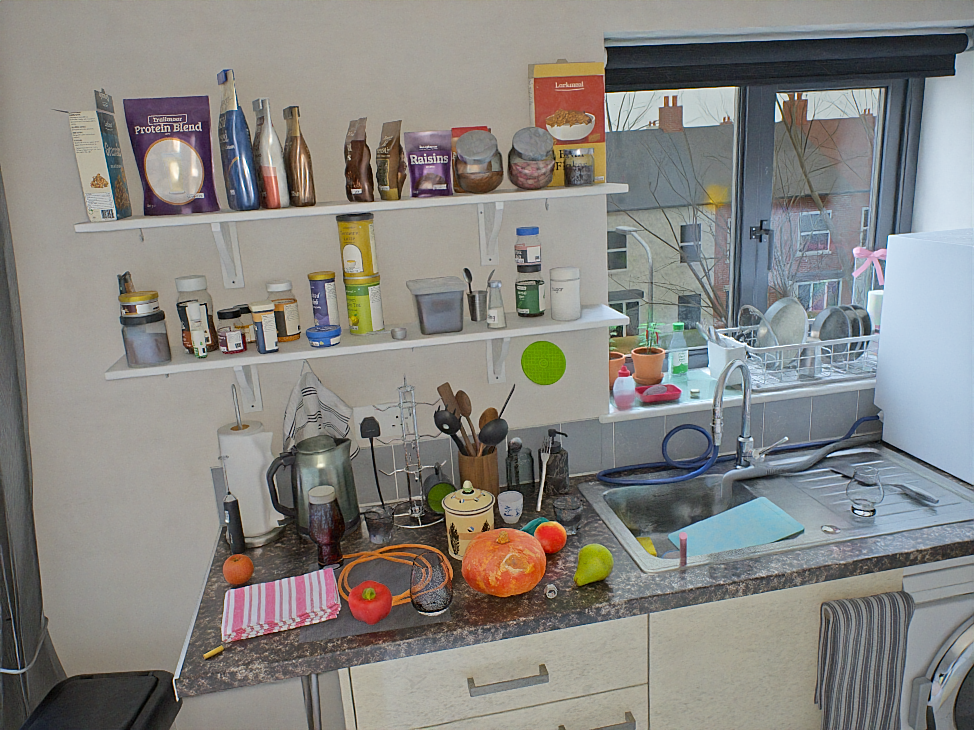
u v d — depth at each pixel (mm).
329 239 1805
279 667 1383
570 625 1488
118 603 1933
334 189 1777
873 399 2230
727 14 1857
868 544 1652
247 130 1555
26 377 1715
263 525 1813
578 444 2072
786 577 1565
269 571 1695
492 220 1758
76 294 1723
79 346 1754
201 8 1626
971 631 1695
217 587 1643
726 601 1575
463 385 1969
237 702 2075
